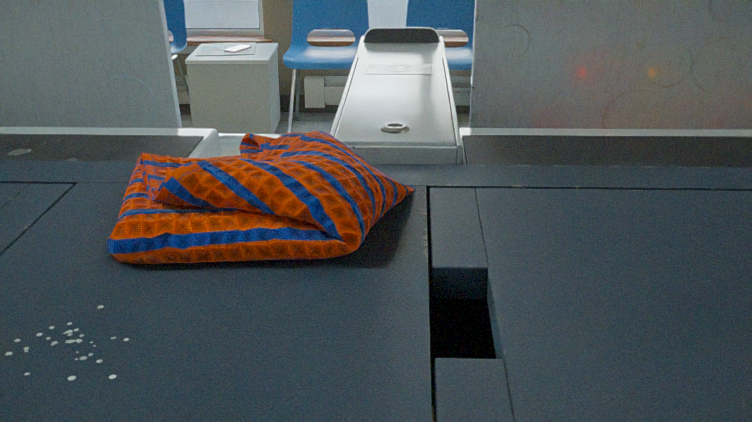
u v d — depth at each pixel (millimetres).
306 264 462
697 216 520
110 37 830
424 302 421
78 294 432
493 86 846
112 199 553
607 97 847
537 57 828
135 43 832
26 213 532
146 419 334
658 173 590
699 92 840
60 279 447
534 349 380
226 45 4501
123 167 610
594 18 805
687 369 365
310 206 449
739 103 844
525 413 337
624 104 850
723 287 434
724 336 389
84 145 718
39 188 573
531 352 378
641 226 506
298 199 450
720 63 823
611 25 808
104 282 444
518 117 863
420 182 577
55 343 388
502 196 553
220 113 4305
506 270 454
